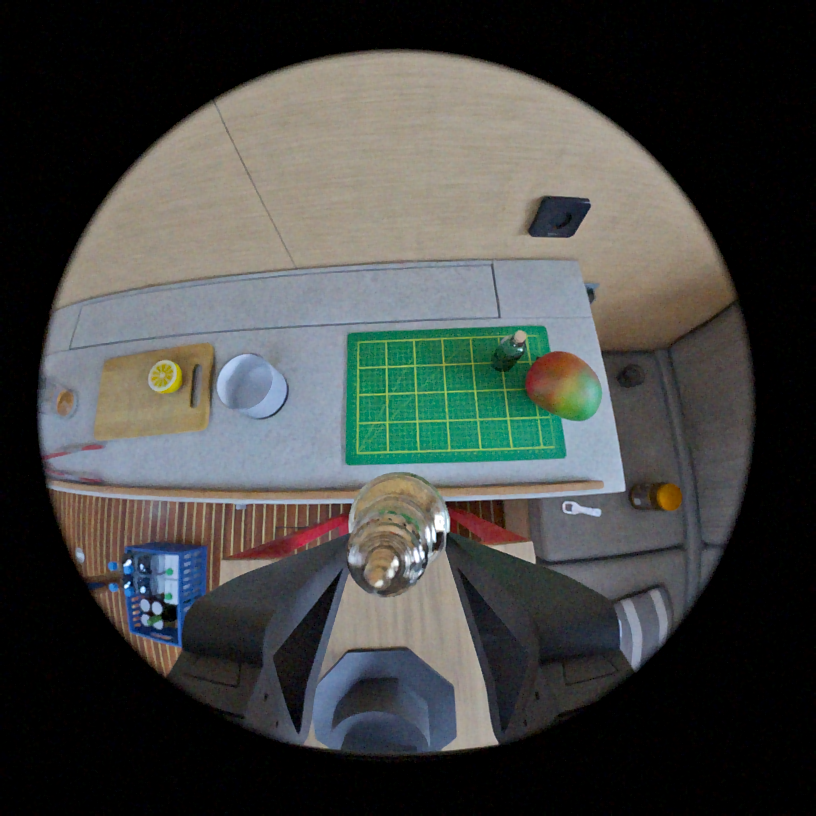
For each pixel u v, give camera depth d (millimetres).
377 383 534
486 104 317
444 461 495
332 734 309
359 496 140
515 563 90
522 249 568
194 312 593
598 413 506
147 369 552
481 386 524
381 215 491
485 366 533
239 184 415
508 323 555
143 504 1405
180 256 547
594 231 513
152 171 363
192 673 51
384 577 61
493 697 76
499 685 76
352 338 558
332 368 548
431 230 525
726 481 708
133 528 1375
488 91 300
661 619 719
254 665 55
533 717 53
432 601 420
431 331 554
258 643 56
